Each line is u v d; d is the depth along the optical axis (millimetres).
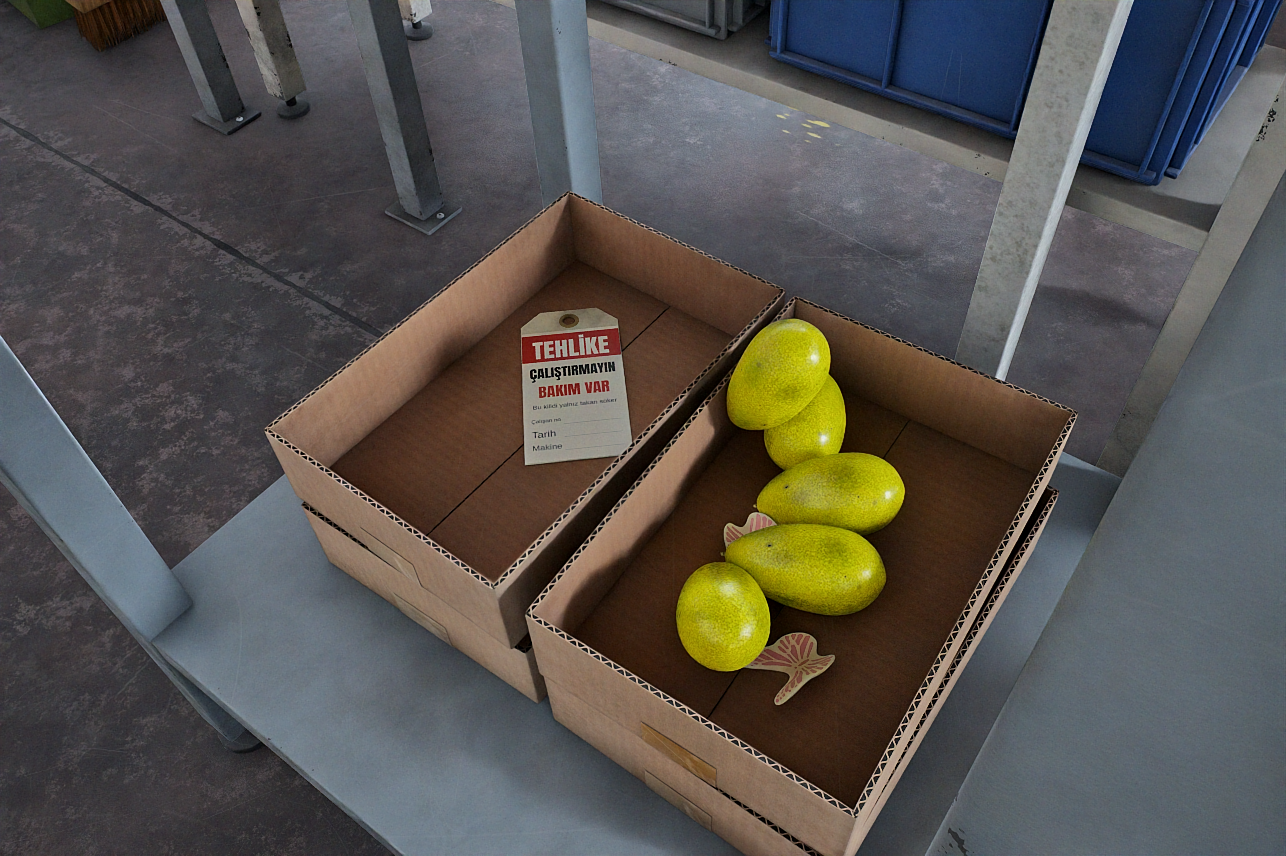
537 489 688
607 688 553
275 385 1140
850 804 545
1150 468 78
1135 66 745
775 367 607
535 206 1331
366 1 1088
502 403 740
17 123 1502
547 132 856
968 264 1228
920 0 813
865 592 583
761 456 700
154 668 919
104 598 688
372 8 1095
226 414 1115
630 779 635
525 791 632
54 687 911
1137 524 82
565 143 852
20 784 854
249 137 1457
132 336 1200
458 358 771
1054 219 782
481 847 611
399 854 618
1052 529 742
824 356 610
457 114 1475
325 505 665
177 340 1193
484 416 732
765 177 1353
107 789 849
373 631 708
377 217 1328
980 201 1304
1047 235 788
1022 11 769
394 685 681
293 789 843
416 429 727
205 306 1229
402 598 692
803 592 587
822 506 616
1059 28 666
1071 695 101
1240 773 94
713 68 949
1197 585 82
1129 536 83
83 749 872
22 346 1196
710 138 1414
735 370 640
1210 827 102
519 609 598
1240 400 69
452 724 662
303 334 1192
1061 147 718
